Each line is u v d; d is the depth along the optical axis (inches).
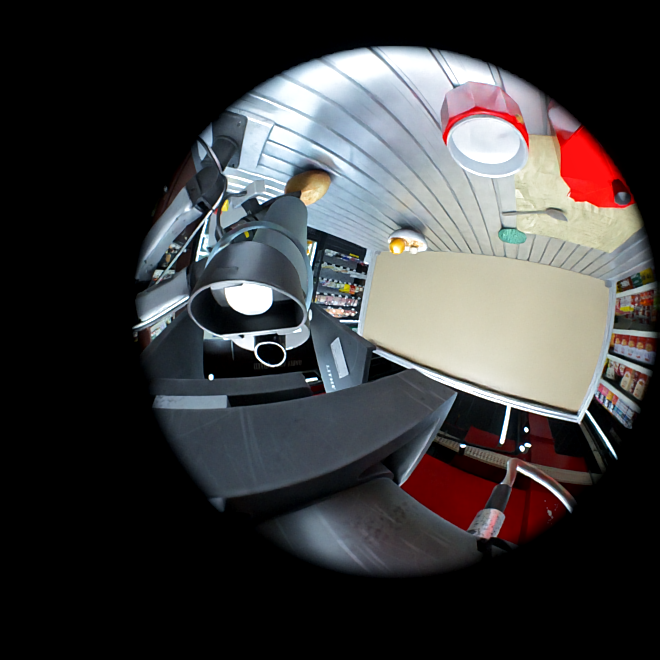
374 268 43.54
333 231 30.76
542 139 3.24
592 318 14.34
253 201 7.06
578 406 13.88
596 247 8.34
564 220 8.18
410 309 36.53
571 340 16.98
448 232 22.57
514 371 23.16
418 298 35.46
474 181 10.23
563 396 16.46
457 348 29.98
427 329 33.93
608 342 11.18
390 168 11.03
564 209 7.53
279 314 3.18
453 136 4.51
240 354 81.74
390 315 39.71
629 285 17.32
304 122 5.03
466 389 27.16
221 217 34.35
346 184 14.03
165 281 3.27
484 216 15.87
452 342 30.65
